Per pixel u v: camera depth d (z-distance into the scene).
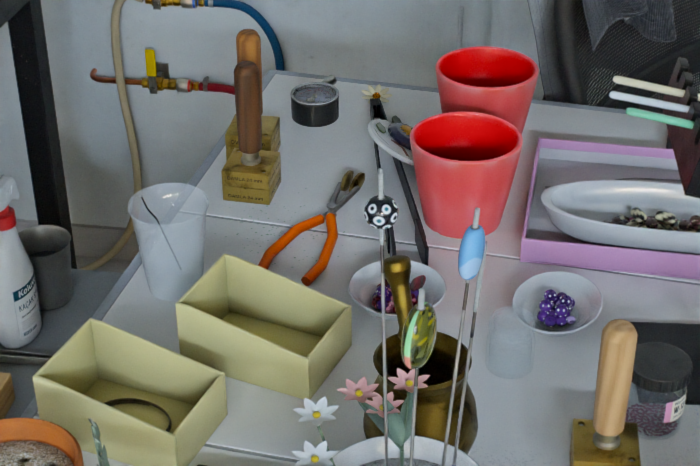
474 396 1.163
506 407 1.150
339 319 1.181
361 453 0.950
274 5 2.364
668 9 1.684
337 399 1.160
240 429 1.129
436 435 1.051
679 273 1.305
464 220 1.346
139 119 2.529
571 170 1.474
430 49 2.363
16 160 2.620
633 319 1.253
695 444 1.110
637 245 1.310
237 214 1.409
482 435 1.121
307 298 1.213
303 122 1.564
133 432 1.072
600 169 1.475
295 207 1.419
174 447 1.062
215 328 1.162
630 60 1.753
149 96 2.500
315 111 1.553
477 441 1.115
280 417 1.141
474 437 1.080
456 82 1.442
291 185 1.457
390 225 0.825
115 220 2.659
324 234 1.376
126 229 2.601
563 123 1.569
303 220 1.398
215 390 1.110
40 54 2.066
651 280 1.305
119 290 1.297
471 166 1.302
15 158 2.618
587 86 1.660
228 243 1.363
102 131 2.555
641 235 1.300
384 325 0.866
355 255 1.344
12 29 2.038
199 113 2.502
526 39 2.174
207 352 1.181
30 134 2.132
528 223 1.363
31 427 0.999
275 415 1.144
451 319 1.255
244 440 1.118
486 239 1.367
